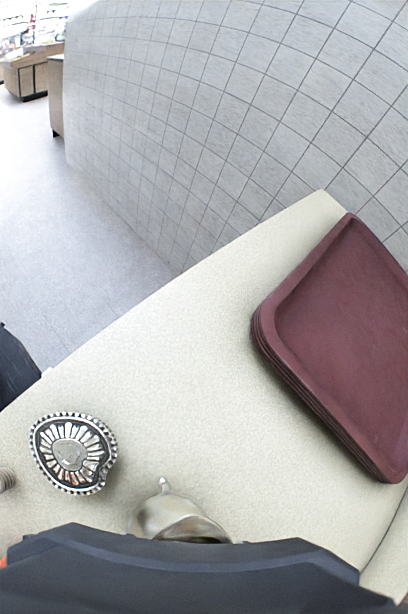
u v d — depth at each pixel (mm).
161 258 1353
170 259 1297
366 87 280
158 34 432
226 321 249
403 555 115
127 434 173
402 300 369
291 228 364
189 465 176
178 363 214
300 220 386
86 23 462
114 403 181
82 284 1136
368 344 277
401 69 189
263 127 525
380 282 360
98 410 175
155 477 163
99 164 1201
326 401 199
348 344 264
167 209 1047
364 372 254
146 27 419
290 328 245
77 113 1009
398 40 134
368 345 276
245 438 200
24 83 1604
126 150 965
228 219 842
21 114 1741
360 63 243
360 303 308
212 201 838
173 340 222
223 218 855
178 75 539
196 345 227
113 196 1316
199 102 581
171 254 1259
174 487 164
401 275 392
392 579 91
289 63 345
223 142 640
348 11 142
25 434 143
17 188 1261
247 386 224
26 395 158
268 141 547
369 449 188
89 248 1238
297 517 173
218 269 276
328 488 195
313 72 330
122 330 211
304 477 195
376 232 496
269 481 186
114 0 324
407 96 229
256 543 57
